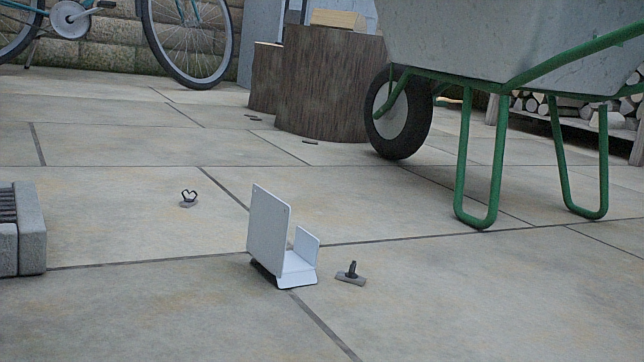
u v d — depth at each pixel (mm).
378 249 1069
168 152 1575
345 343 729
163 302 764
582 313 912
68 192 1137
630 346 823
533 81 1207
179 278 839
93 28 3103
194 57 3427
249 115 2356
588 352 789
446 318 832
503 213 1434
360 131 2093
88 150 1479
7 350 614
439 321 819
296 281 865
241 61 3411
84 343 647
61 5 2569
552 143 2829
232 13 3466
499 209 1473
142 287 797
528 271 1062
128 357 632
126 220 1034
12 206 835
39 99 2085
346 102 2027
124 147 1562
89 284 784
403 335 766
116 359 626
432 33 1377
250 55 3292
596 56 1244
